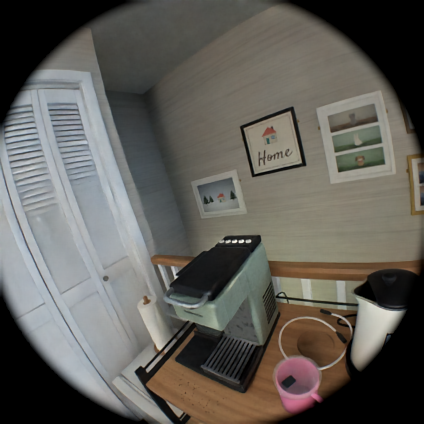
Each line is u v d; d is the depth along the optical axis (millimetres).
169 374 489
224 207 2023
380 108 1073
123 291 1063
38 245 775
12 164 714
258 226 1880
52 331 756
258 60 1408
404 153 1074
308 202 1551
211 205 2111
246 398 377
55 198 855
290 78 1333
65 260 858
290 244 1751
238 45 1445
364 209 1329
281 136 1500
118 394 918
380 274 330
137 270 1145
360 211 1348
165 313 1221
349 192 1356
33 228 763
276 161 1585
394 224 1232
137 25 1115
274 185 1668
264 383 400
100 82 1034
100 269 975
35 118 784
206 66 1655
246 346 491
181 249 2413
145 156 2134
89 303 920
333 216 1472
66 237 881
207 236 2306
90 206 984
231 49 1487
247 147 1673
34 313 708
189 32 1349
